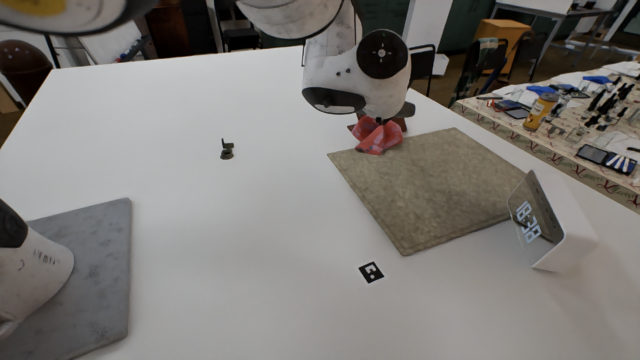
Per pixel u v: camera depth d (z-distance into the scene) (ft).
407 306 1.375
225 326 1.275
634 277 1.542
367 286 1.448
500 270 1.548
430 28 10.537
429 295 1.422
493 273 1.532
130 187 1.962
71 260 1.430
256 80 3.558
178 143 2.404
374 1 10.746
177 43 6.327
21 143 2.326
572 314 1.372
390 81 1.238
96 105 2.890
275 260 1.549
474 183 2.100
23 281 1.196
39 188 1.924
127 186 1.969
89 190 1.925
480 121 4.060
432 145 2.489
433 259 1.589
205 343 1.219
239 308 1.340
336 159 2.277
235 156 2.286
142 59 9.251
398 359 1.196
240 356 1.185
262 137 2.523
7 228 1.121
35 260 1.240
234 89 3.319
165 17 5.919
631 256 1.650
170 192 1.937
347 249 1.622
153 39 5.998
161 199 1.882
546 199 1.527
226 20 9.959
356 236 1.696
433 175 2.158
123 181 2.007
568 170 3.249
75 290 1.329
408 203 1.912
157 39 6.044
